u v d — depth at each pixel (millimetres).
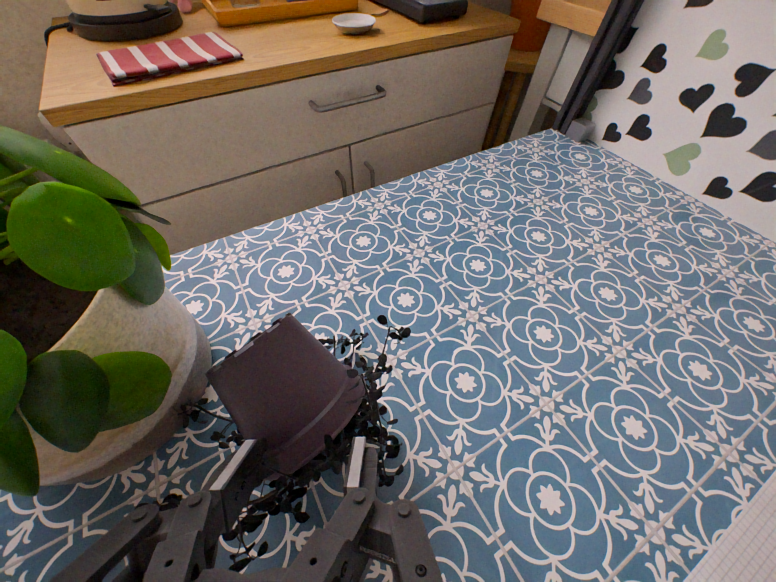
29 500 221
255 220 651
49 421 132
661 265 364
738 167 392
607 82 478
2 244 179
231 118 492
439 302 328
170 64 437
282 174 608
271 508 182
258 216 648
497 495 227
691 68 393
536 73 702
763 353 298
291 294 331
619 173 476
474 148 856
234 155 535
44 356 121
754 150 374
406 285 341
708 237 393
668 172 456
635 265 363
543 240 386
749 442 251
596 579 200
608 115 495
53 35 538
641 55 431
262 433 171
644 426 257
